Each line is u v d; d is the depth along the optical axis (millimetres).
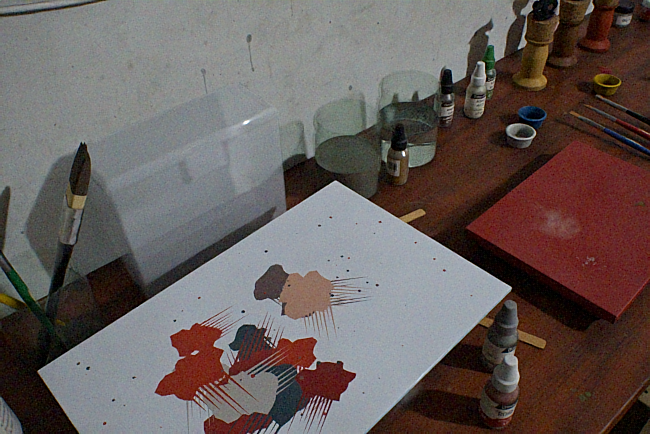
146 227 603
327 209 508
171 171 587
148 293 557
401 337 404
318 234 485
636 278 511
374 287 439
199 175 614
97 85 491
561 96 797
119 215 573
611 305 490
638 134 710
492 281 439
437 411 453
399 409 456
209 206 646
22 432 395
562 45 838
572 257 533
